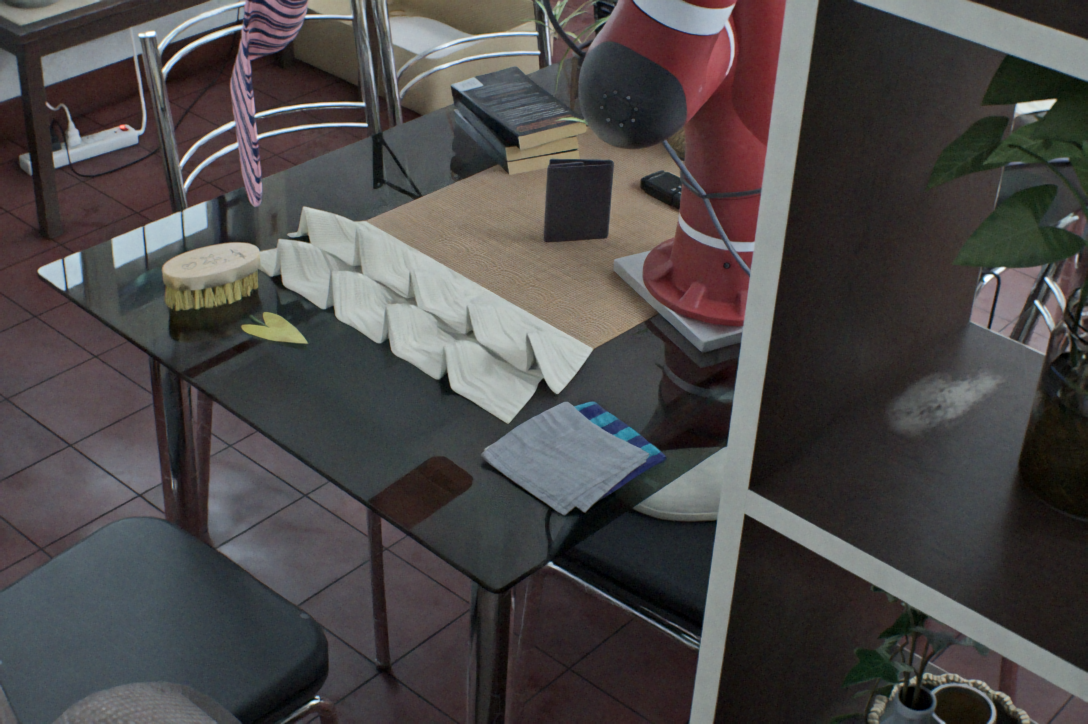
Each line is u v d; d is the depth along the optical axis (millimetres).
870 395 1505
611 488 1725
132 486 2885
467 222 2179
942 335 1580
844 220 1318
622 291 2054
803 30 1164
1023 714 1678
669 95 1695
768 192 1244
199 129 4021
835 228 1311
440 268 2079
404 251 2077
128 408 3072
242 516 2831
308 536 2796
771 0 1806
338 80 4282
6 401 3073
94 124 4021
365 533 2809
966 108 1410
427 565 2749
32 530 2776
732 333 1954
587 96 1734
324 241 2105
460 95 2357
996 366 1556
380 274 2051
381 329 1959
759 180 1910
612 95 1704
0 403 3067
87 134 3976
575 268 2095
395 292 2023
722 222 1935
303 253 2045
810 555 1553
